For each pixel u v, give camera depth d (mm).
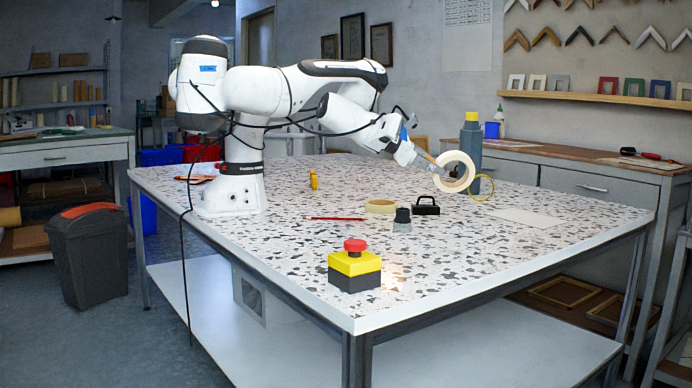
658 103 1829
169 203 1519
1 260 2407
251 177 1342
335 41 3982
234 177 1325
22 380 1518
